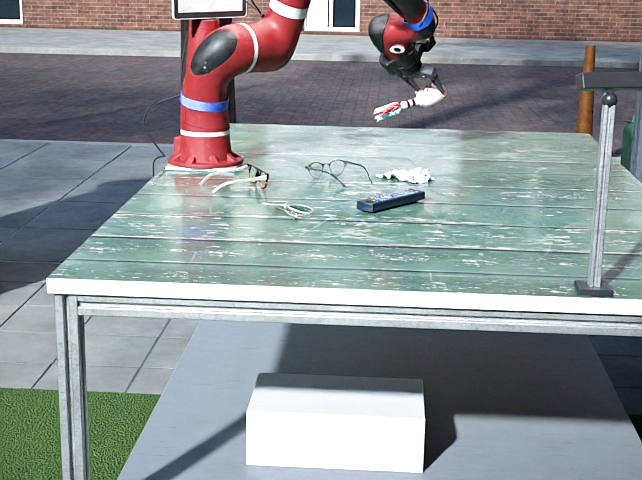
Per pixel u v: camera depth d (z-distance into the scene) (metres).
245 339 3.295
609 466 2.522
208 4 2.982
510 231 2.441
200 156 3.041
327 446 2.470
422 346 3.265
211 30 2.992
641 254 2.274
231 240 2.321
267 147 3.412
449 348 3.252
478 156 3.329
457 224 2.494
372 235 2.384
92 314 2.059
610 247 2.323
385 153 3.349
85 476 2.155
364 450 2.467
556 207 2.680
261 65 3.021
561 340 3.338
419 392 2.585
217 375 3.014
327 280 2.054
